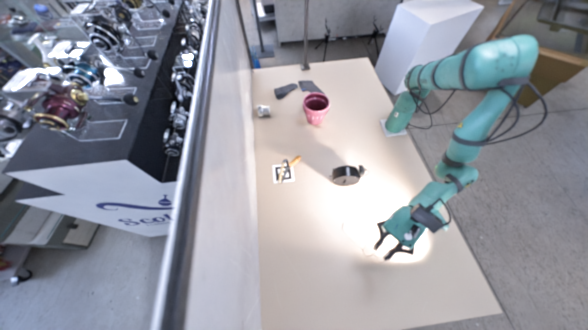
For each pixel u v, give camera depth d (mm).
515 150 1819
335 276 730
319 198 880
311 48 2681
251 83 1239
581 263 1364
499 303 1262
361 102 1168
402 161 965
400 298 694
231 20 833
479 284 710
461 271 731
